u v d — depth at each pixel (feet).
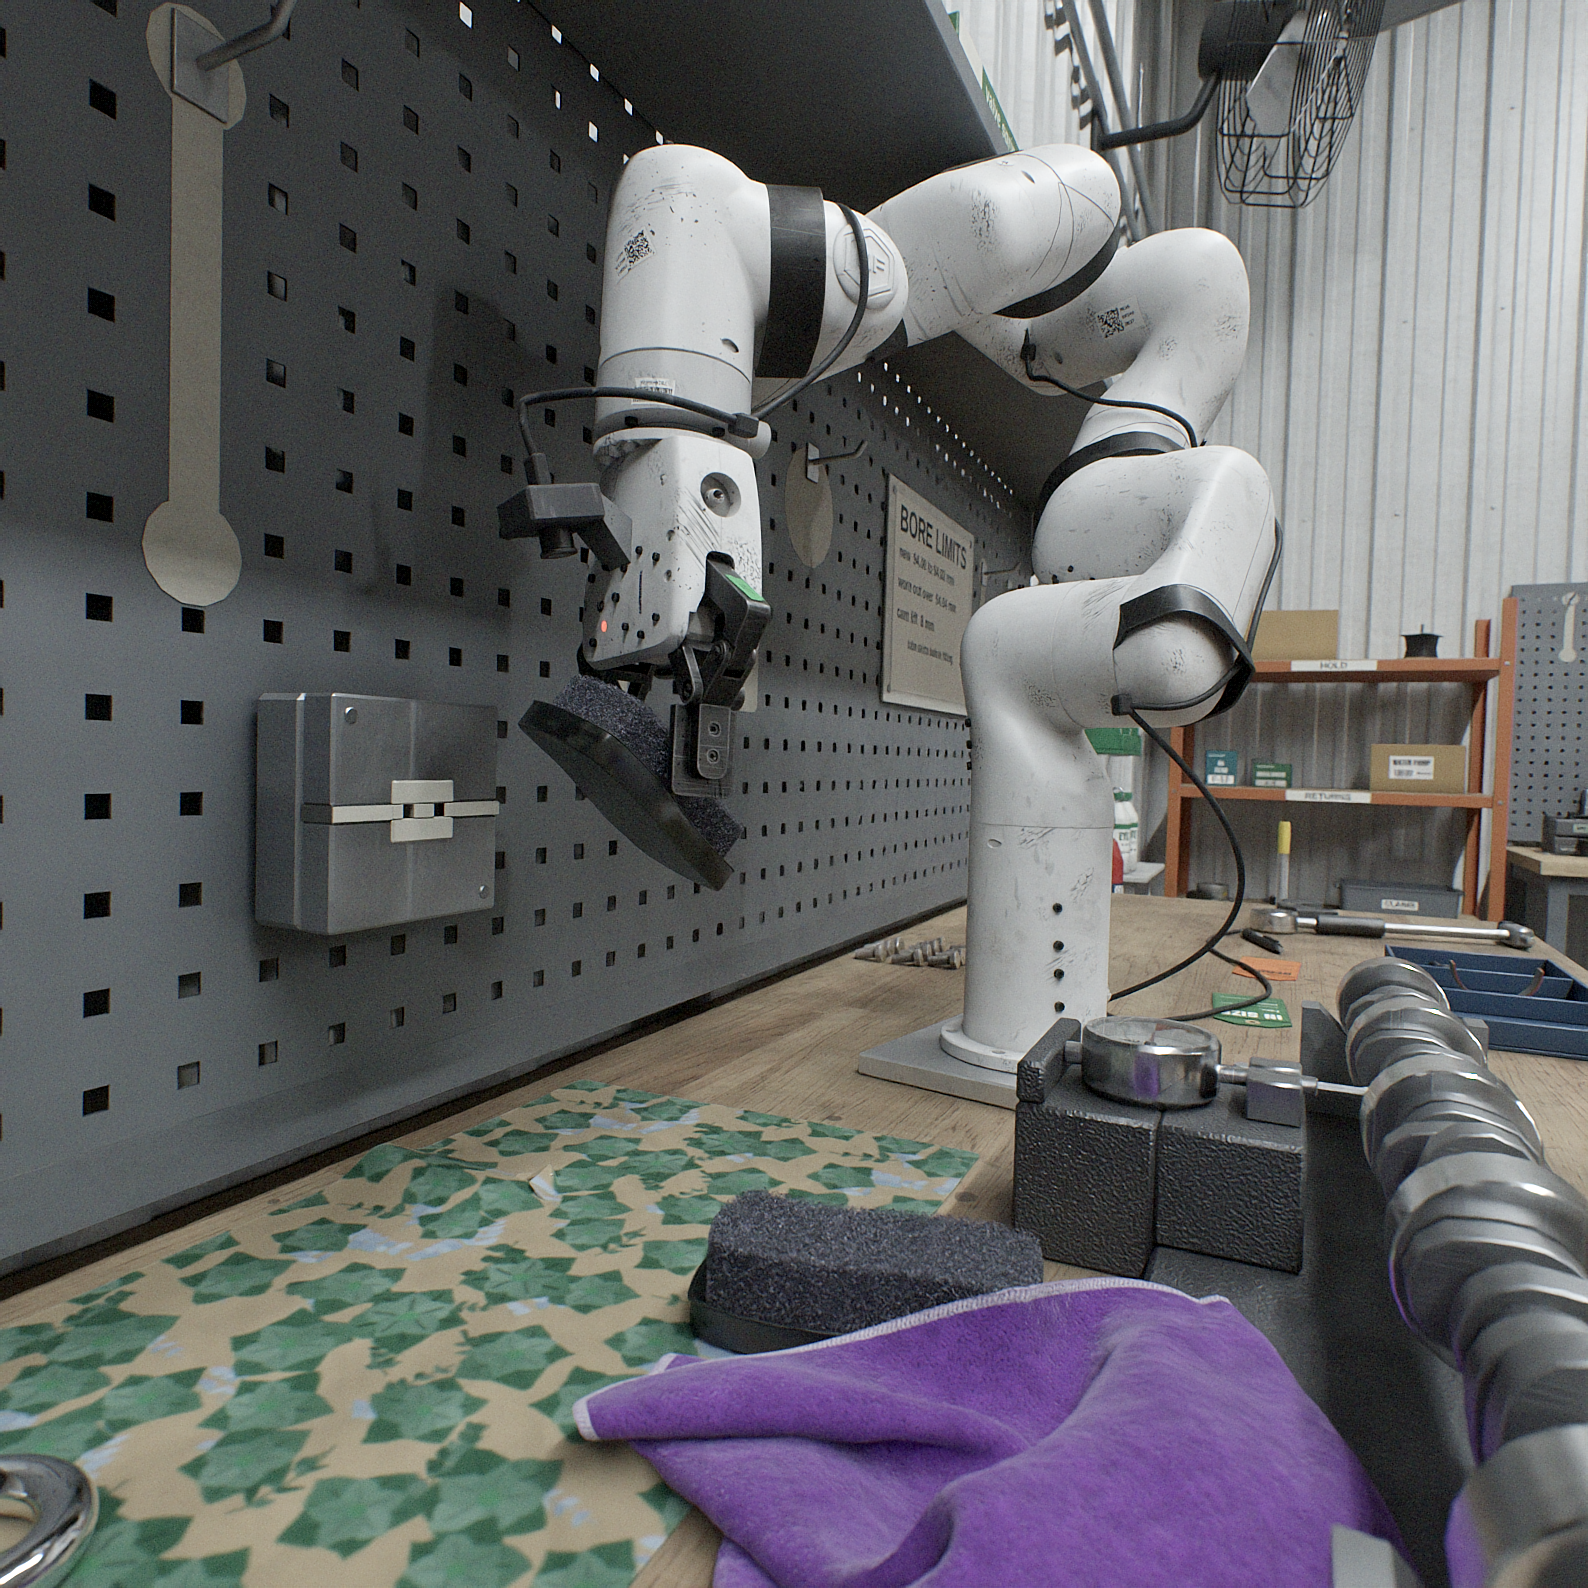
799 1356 1.119
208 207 1.429
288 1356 1.177
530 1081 2.191
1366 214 11.183
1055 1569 0.723
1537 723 10.491
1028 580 5.878
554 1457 1.021
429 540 1.817
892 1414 0.993
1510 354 10.678
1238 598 2.106
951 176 2.047
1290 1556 0.766
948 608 4.489
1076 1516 0.765
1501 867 9.480
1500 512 10.742
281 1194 1.607
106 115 1.305
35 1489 0.902
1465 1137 1.042
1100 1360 1.107
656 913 2.521
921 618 4.170
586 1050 2.430
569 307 2.136
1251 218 11.671
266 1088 1.565
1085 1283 1.194
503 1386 1.133
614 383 1.602
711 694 1.512
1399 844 11.152
